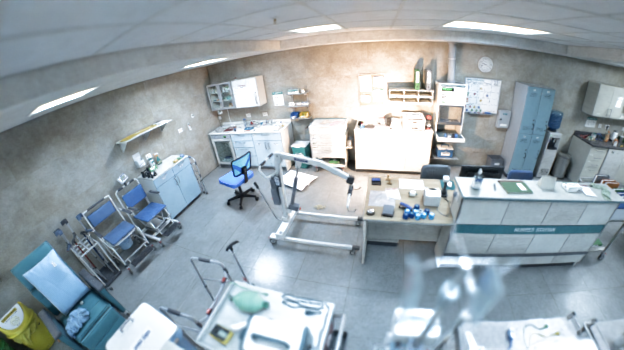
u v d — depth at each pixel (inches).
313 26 84.71
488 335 35.32
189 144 173.82
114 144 110.13
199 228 131.84
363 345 65.69
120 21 25.30
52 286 52.24
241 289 53.57
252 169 196.67
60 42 21.35
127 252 113.52
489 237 72.78
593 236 55.85
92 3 16.05
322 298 85.36
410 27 100.63
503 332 34.60
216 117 204.26
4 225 50.99
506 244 71.81
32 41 16.10
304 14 57.65
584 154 105.01
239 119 201.64
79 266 85.41
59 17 14.92
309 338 37.11
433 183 98.18
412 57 137.05
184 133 167.52
